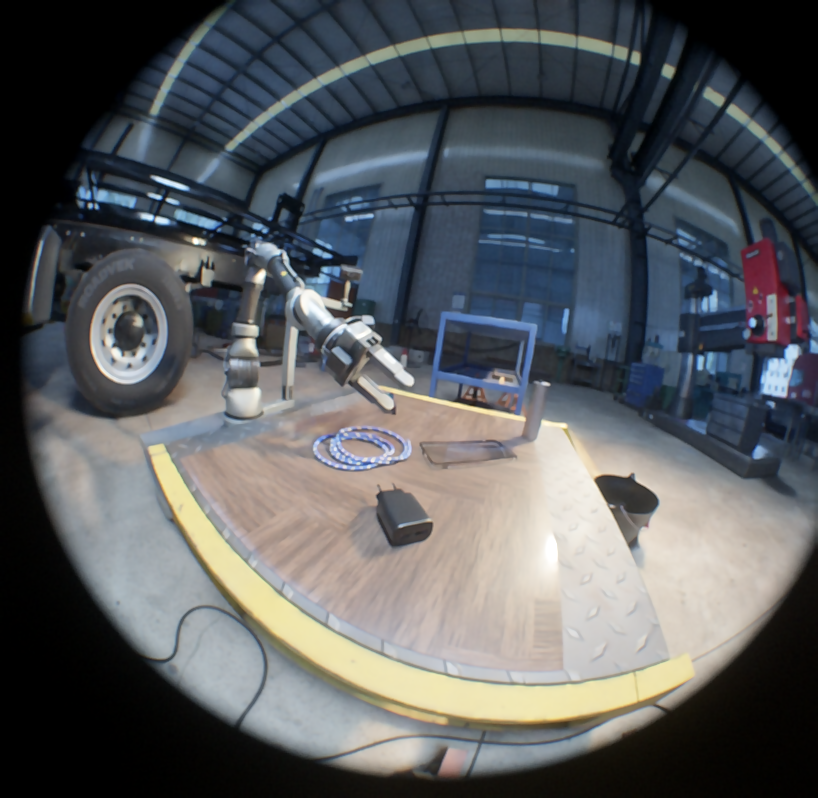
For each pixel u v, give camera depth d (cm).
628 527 53.4
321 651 5.6
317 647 5.8
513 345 749.7
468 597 12.4
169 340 85.6
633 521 52.4
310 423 39.9
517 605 11.3
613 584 11.3
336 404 53.8
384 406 38.1
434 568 15.3
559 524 21.8
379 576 13.5
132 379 60.2
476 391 261.9
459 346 803.5
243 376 46.2
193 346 217.1
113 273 34.9
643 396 344.9
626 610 7.8
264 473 22.1
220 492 15.7
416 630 9.0
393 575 13.9
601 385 626.9
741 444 90.4
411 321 556.2
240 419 46.0
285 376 69.4
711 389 301.5
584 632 7.3
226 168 889.3
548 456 41.6
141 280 56.6
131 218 48.6
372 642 7.4
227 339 448.5
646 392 342.6
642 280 575.9
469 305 804.1
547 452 43.5
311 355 409.2
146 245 74.4
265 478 21.3
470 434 49.3
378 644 7.3
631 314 602.5
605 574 12.8
